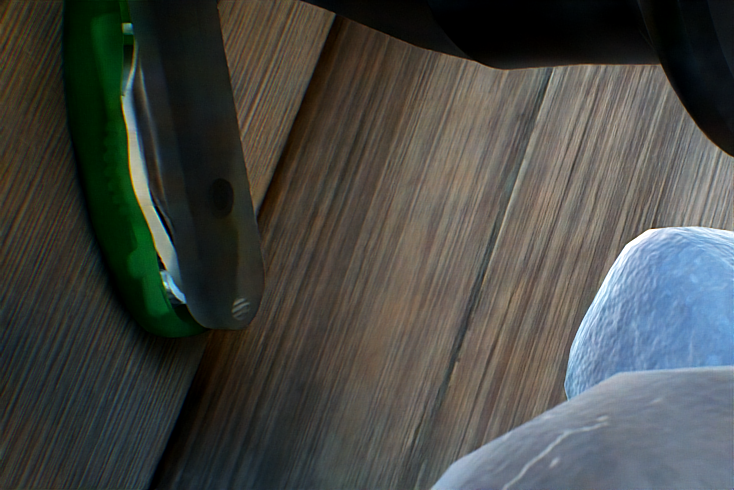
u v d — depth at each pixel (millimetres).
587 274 392
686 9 169
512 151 424
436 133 434
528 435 53
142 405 379
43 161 353
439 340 406
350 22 461
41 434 355
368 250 424
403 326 411
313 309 422
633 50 191
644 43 188
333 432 404
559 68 422
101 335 368
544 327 389
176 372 388
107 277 369
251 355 421
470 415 385
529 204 406
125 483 376
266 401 414
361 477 396
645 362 114
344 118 446
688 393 52
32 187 351
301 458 403
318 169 441
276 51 411
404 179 431
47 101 353
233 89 399
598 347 117
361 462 397
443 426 386
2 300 345
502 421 382
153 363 381
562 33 191
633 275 115
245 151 403
